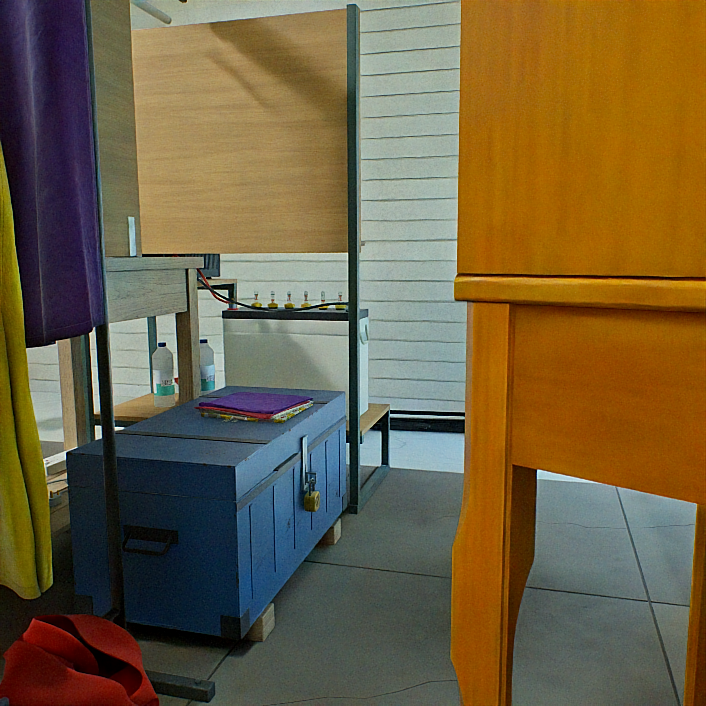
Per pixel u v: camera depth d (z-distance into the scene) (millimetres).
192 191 2346
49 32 858
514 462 363
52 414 3797
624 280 312
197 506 1434
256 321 2511
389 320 3776
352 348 2242
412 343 3748
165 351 2690
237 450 1510
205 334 4084
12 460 810
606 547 2041
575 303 328
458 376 3706
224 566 1437
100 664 1366
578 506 2373
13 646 1156
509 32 335
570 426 340
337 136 2188
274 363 2515
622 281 313
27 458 827
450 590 1785
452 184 3575
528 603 1717
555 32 320
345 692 1372
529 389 353
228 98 2266
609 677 1416
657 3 290
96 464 1486
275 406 1821
